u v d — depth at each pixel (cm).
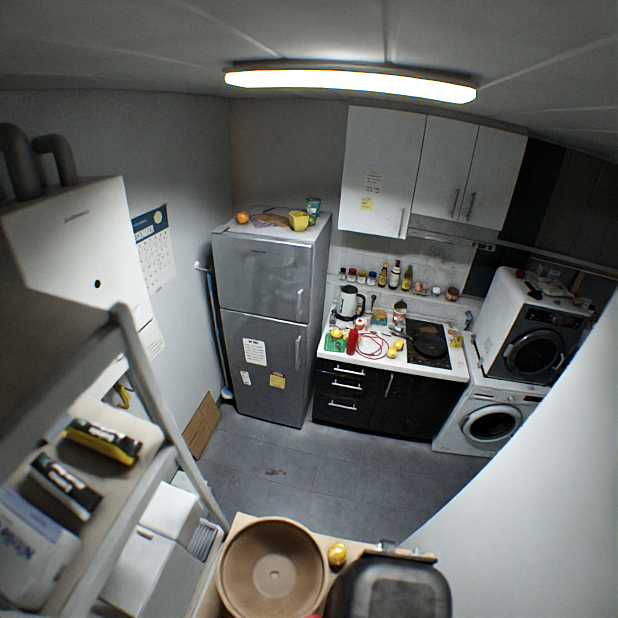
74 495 36.3
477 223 154.8
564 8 17.2
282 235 150.3
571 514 35.1
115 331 34.9
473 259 197.7
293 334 174.2
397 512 175.9
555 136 122.1
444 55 42.2
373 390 195.2
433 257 204.2
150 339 109.9
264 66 59.0
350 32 37.6
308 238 148.7
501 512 55.0
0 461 19.3
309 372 214.7
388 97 123.1
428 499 183.0
